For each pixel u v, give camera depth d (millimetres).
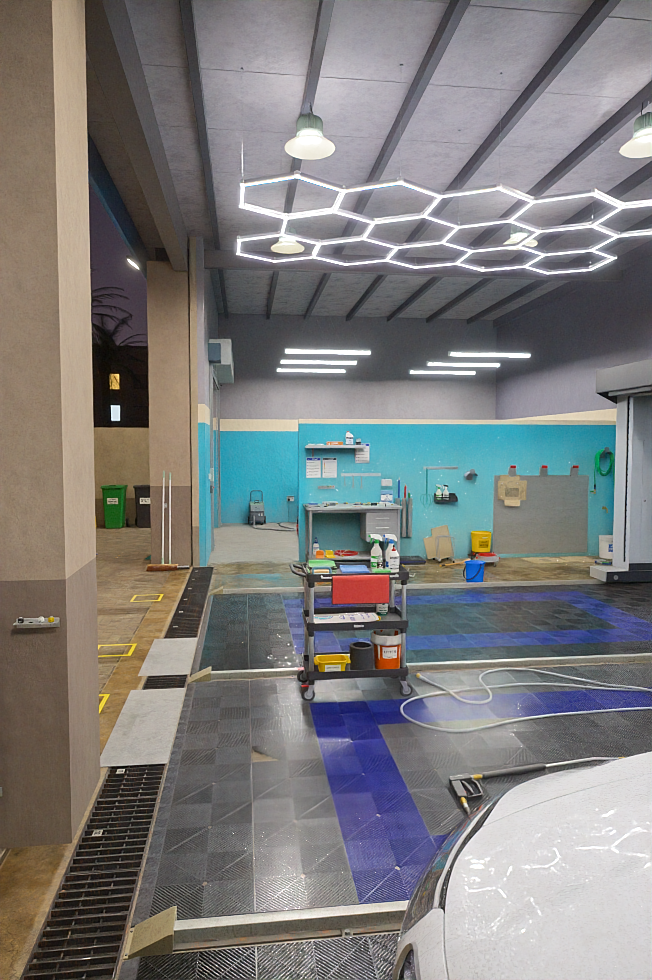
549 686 4843
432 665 5219
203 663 5355
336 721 4225
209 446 10869
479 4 4498
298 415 15294
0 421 2813
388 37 4861
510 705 4487
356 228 9128
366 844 2921
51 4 2740
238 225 9006
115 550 11259
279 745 3890
